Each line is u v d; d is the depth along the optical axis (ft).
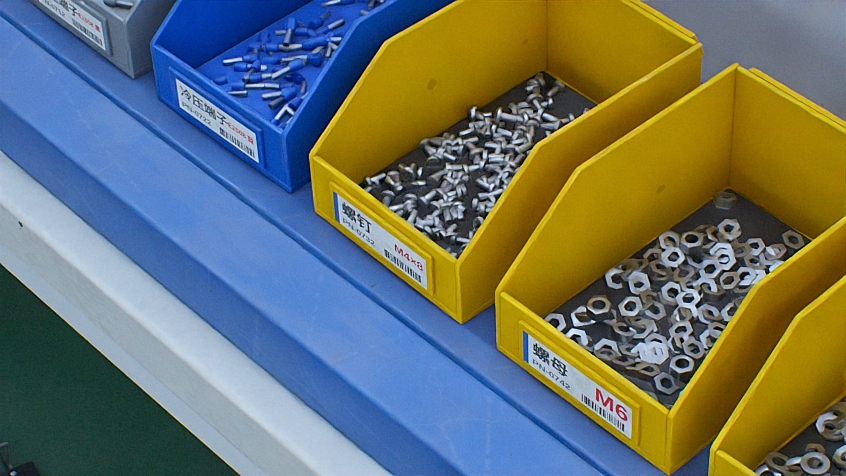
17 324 6.312
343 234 3.370
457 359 3.171
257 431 2.345
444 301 3.219
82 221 2.573
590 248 3.204
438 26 3.378
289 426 2.320
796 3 3.544
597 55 3.496
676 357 3.053
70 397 6.089
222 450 2.481
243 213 2.424
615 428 3.015
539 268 3.133
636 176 3.196
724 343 2.905
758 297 2.909
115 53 3.680
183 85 3.517
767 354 3.011
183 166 2.487
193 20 3.588
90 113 2.565
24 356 6.215
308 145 3.414
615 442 3.034
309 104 3.368
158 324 2.441
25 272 2.697
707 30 3.755
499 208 3.133
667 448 2.949
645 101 3.255
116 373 6.152
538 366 3.090
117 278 2.498
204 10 3.596
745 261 3.224
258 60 3.615
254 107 3.539
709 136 3.287
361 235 3.306
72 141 2.528
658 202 3.276
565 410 3.082
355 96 3.325
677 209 3.325
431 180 3.381
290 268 2.356
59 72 2.626
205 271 2.368
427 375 2.231
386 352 2.257
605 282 3.219
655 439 2.962
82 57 3.726
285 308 2.311
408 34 3.338
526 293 3.142
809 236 3.304
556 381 3.072
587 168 3.094
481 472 2.132
